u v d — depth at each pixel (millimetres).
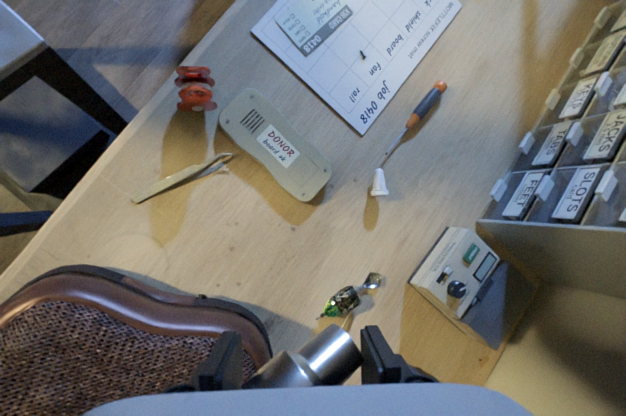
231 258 443
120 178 410
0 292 378
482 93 545
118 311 340
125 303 349
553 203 473
